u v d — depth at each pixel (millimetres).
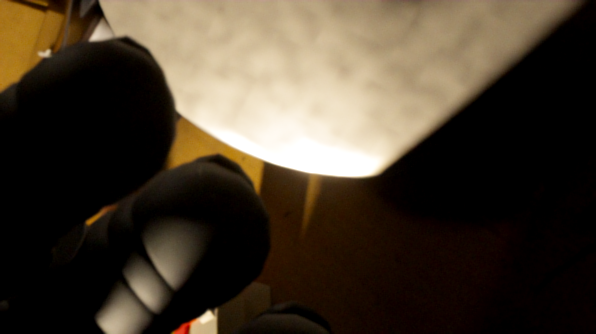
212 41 151
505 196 132
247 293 218
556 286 113
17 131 60
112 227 77
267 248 72
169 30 157
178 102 165
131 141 57
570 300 109
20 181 60
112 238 76
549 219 119
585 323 104
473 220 140
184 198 71
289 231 221
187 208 70
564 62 110
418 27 124
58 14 997
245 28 145
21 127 60
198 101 161
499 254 130
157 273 72
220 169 75
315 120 145
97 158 57
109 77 57
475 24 117
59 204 61
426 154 134
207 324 214
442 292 144
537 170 125
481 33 117
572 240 112
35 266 68
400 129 135
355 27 131
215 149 303
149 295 73
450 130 129
